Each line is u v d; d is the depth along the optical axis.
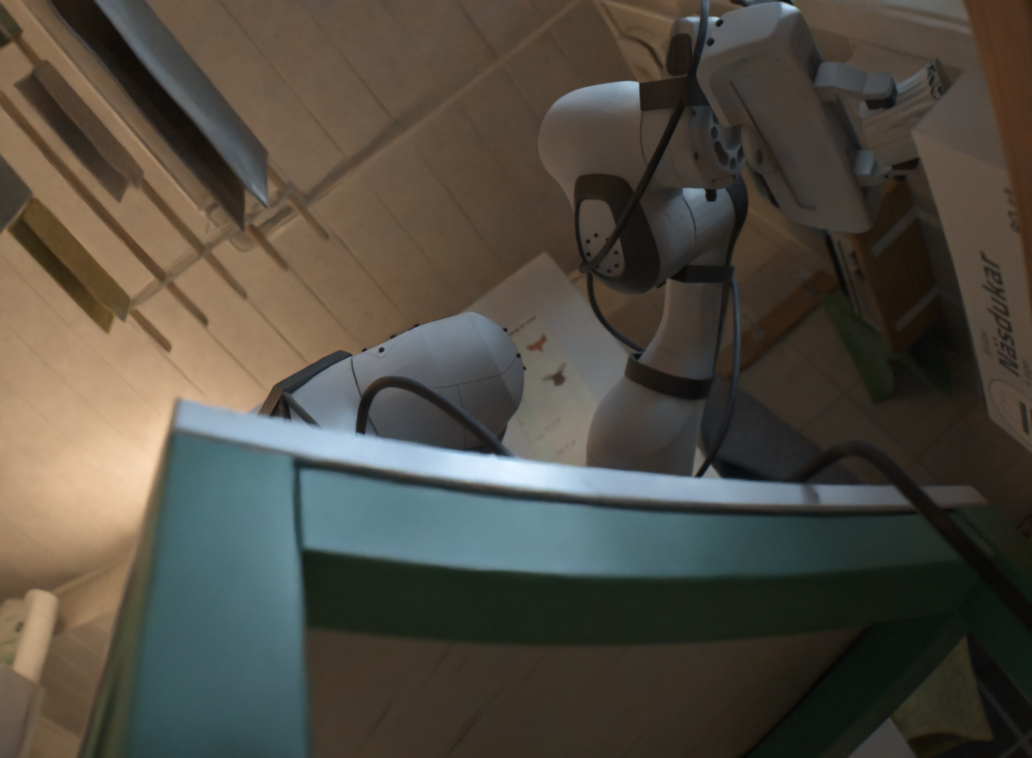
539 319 1.325
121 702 0.119
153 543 0.152
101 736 0.188
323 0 1.703
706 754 0.262
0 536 2.131
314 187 1.820
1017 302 0.212
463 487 0.201
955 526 0.159
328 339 1.933
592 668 0.231
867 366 1.019
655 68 1.489
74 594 2.118
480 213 1.845
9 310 1.904
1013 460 0.707
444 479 0.201
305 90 1.757
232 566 0.151
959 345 0.889
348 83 1.754
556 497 0.203
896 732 0.401
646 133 0.519
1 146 1.785
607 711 0.241
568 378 1.148
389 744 0.241
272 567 0.153
